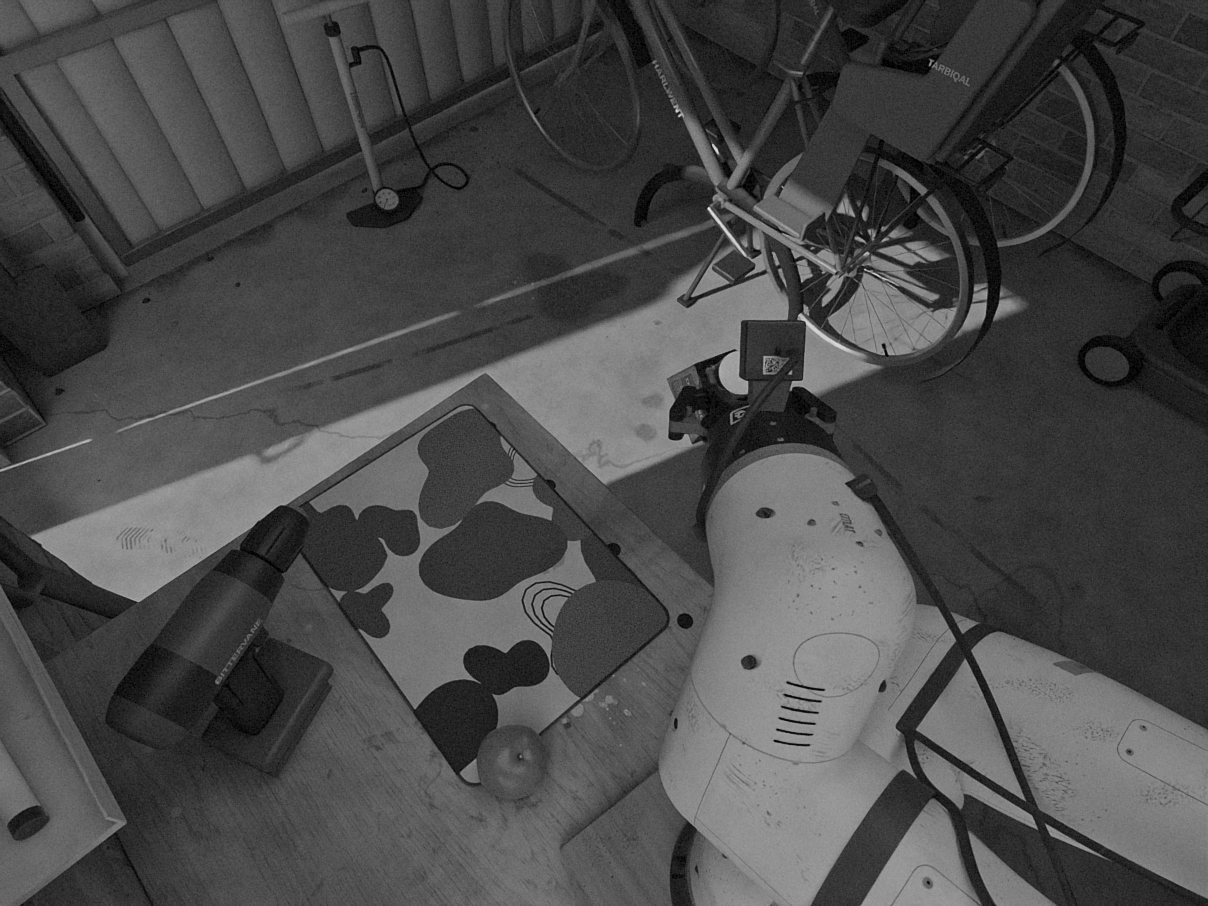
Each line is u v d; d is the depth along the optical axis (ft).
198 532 6.338
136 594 6.051
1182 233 7.336
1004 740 1.753
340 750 2.663
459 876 2.459
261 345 7.410
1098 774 1.658
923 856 1.334
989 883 1.317
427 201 8.520
